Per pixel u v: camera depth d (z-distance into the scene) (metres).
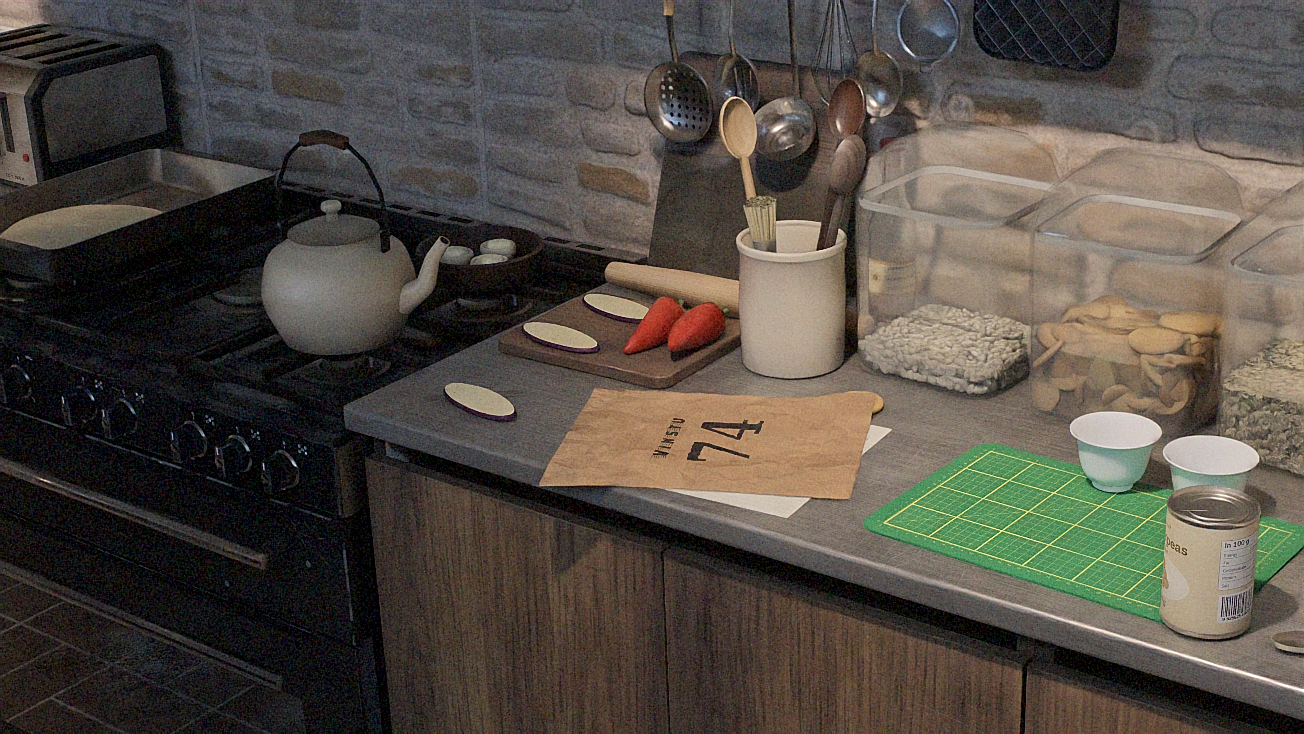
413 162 2.887
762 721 1.982
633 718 2.098
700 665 2.010
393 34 2.826
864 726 1.900
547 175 2.728
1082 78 2.188
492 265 2.498
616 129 2.624
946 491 1.929
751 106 2.396
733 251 2.452
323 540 2.279
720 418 2.120
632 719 2.100
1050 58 2.119
